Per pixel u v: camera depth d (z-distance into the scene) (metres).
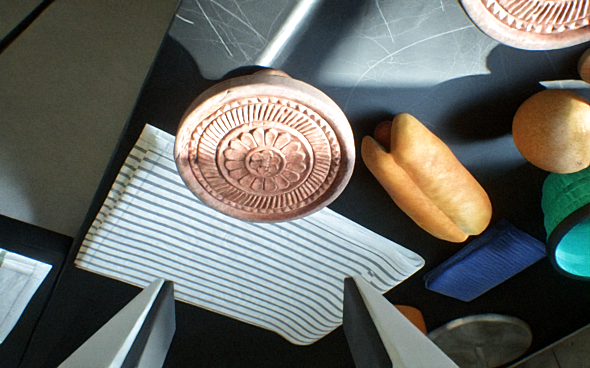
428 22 0.346
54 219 0.572
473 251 0.506
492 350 0.648
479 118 0.404
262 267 0.530
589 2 0.244
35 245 0.513
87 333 0.632
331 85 0.380
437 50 0.361
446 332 0.617
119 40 0.886
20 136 0.626
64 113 0.694
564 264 0.430
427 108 0.396
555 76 0.377
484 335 0.622
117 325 0.075
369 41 0.355
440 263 0.538
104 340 0.070
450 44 0.357
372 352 0.074
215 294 0.564
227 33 0.349
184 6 0.335
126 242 0.496
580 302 0.595
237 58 0.363
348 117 0.401
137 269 0.528
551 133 0.343
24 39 0.753
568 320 0.624
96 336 0.071
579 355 0.626
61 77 0.740
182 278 0.542
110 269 0.527
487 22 0.248
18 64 0.710
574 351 0.634
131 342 0.073
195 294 0.564
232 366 0.699
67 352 0.665
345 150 0.305
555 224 0.400
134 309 0.081
